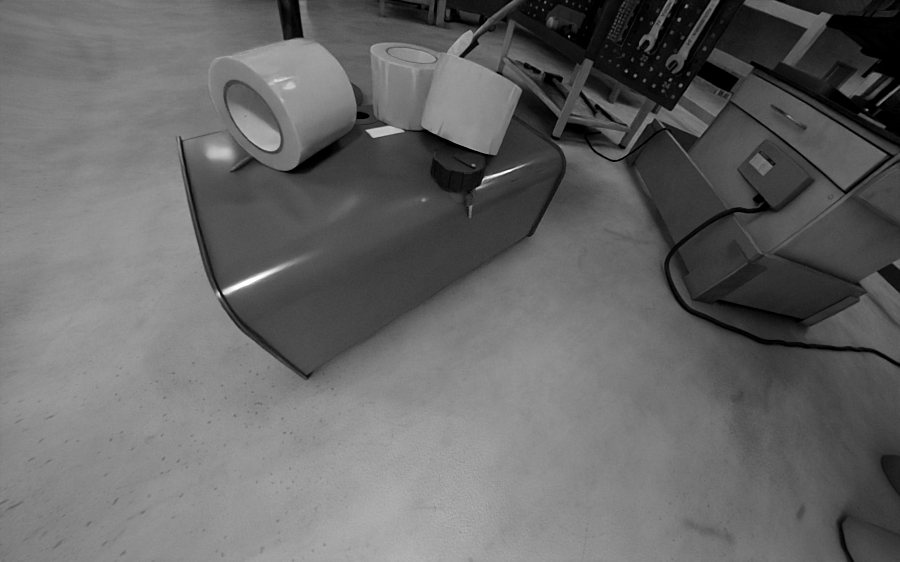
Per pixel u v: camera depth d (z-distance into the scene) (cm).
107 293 34.2
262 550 23.8
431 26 208.7
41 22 79.1
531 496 35.6
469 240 45.5
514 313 55.2
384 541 28.3
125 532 21.3
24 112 51.2
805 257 60.7
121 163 50.2
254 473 28.5
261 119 29.1
